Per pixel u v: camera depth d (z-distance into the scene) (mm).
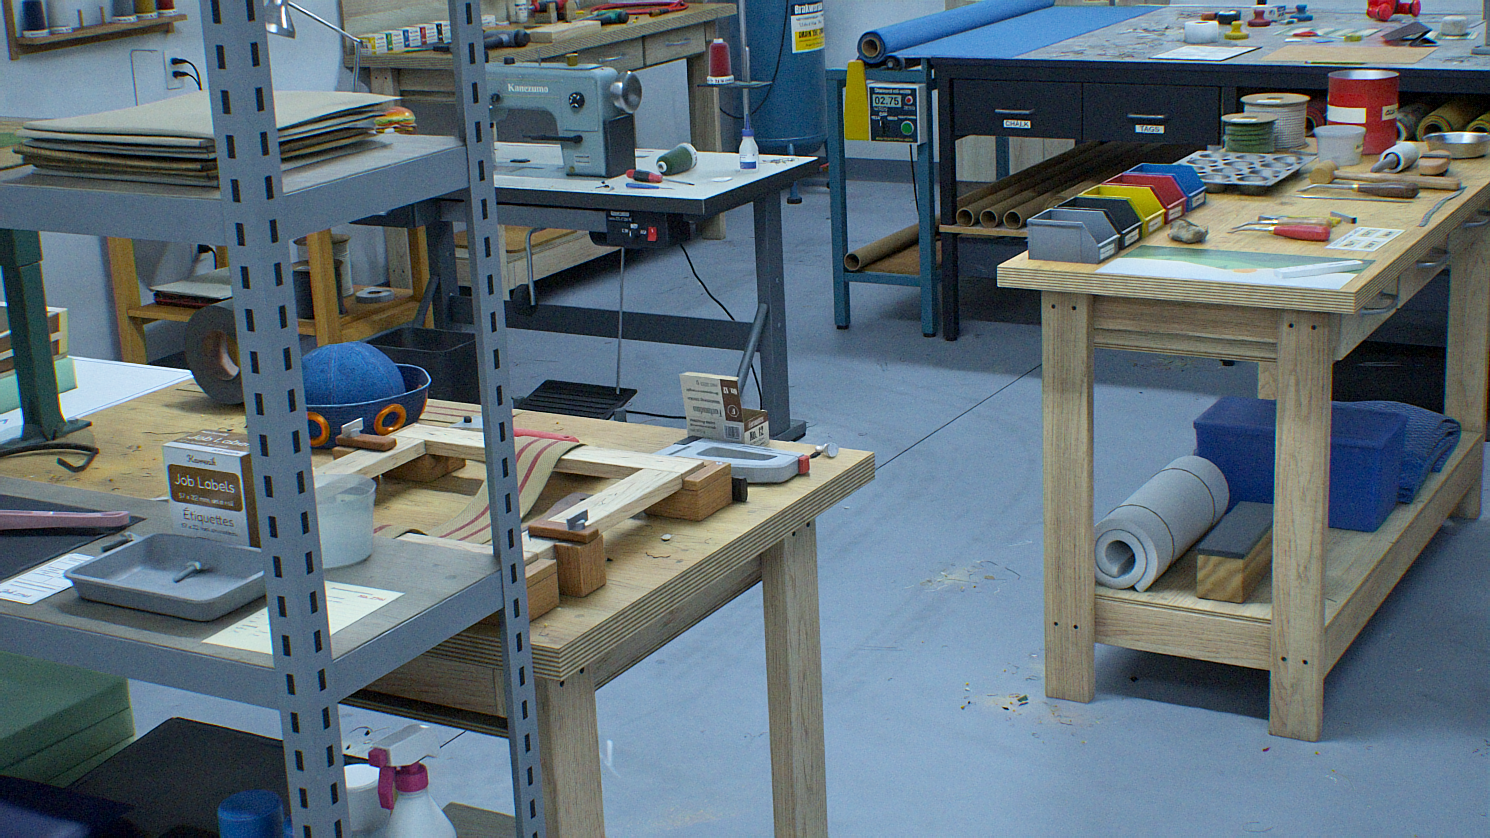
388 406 3094
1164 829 3733
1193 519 4361
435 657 2437
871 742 4121
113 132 2012
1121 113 6478
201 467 2336
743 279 7940
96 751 3587
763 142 9280
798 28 9154
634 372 6767
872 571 4998
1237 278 3839
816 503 2834
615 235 5525
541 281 8063
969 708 4249
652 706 4328
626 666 2730
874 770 4006
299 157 2071
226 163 1891
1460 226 4653
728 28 9575
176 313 6405
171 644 2100
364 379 3106
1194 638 4136
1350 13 7319
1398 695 4213
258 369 1936
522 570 2292
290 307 1940
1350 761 3949
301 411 1967
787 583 2916
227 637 2109
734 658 4544
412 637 2144
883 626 4675
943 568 4995
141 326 6540
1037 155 8965
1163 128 6426
